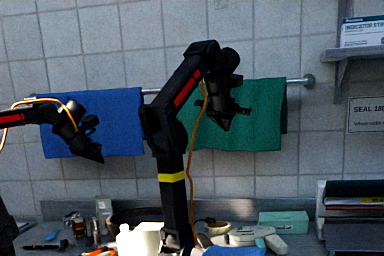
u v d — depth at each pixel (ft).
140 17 5.083
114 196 5.945
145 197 5.855
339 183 4.326
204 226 5.327
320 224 4.741
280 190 5.440
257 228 4.910
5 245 4.478
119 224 5.175
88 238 5.045
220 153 5.438
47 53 5.459
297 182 5.368
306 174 5.311
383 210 4.792
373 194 4.417
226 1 4.837
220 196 5.631
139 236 4.236
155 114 3.453
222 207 5.601
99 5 5.137
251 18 4.843
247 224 5.483
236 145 5.068
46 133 5.473
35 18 5.340
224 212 5.619
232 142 5.057
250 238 4.711
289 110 5.093
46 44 5.422
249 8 4.813
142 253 4.301
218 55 3.674
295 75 4.950
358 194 4.446
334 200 4.526
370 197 4.451
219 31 4.958
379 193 4.388
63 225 5.810
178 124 3.436
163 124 3.379
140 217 5.337
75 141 4.698
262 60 4.968
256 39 4.911
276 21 4.801
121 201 5.871
